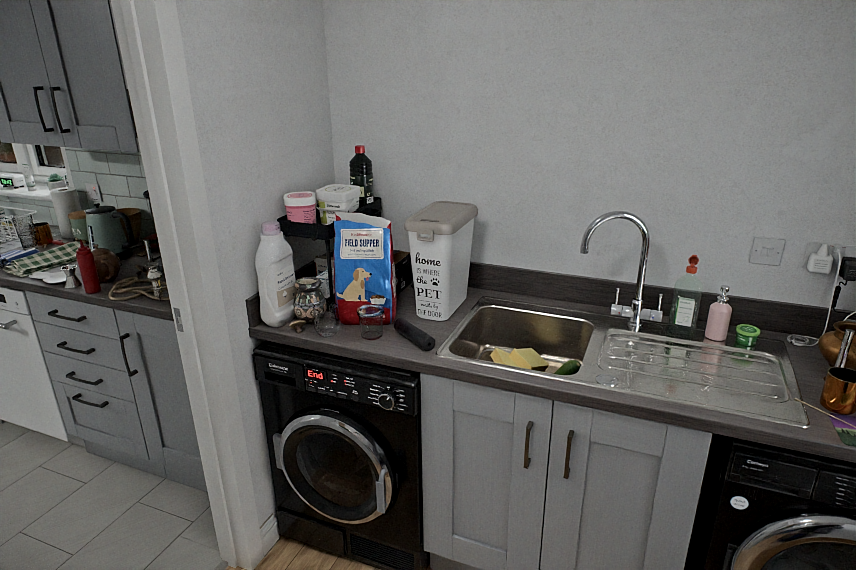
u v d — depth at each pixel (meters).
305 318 1.931
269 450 2.125
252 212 1.894
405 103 2.103
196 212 1.647
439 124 2.082
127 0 1.438
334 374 1.853
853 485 1.388
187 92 1.557
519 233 2.114
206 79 1.634
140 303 2.146
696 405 1.503
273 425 2.068
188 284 1.732
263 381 1.989
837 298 1.756
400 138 2.159
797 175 1.717
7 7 2.258
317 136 2.175
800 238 1.773
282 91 1.949
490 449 1.776
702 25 1.675
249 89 1.801
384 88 2.113
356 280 1.889
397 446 1.875
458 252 1.946
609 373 1.653
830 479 1.404
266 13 1.824
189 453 2.385
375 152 2.219
